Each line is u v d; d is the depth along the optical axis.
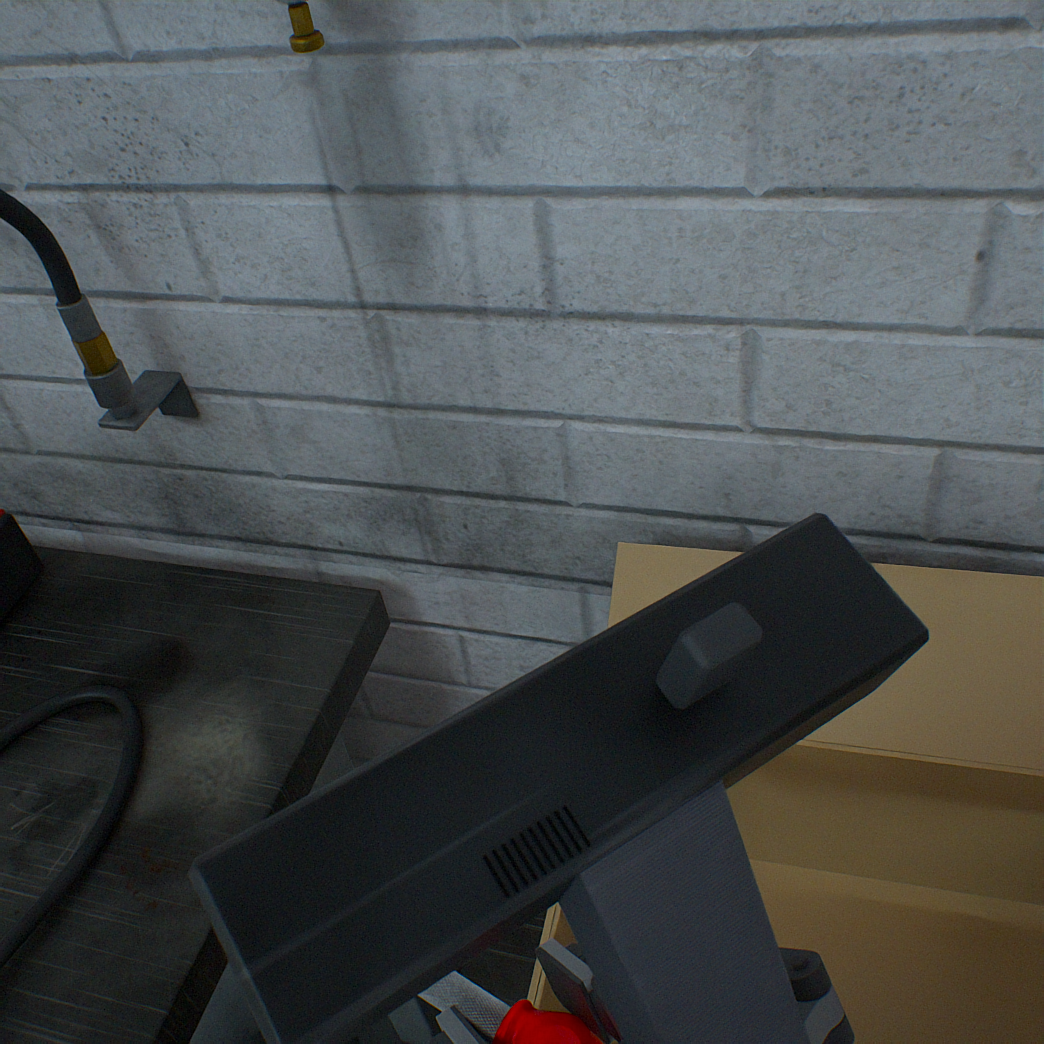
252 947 0.136
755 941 0.162
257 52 0.525
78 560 0.829
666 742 0.158
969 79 0.442
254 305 0.644
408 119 0.528
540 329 0.596
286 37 0.516
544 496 0.689
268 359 0.673
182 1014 0.558
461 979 0.343
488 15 0.480
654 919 0.155
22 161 0.616
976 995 0.590
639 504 0.670
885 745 0.563
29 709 0.716
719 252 0.531
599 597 0.745
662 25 0.462
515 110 0.509
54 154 0.606
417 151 0.539
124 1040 0.536
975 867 0.612
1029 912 0.621
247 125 0.556
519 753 0.155
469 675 0.860
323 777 0.812
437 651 0.848
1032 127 0.449
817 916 0.635
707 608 0.172
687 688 0.154
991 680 0.560
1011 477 0.576
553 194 0.534
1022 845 0.585
